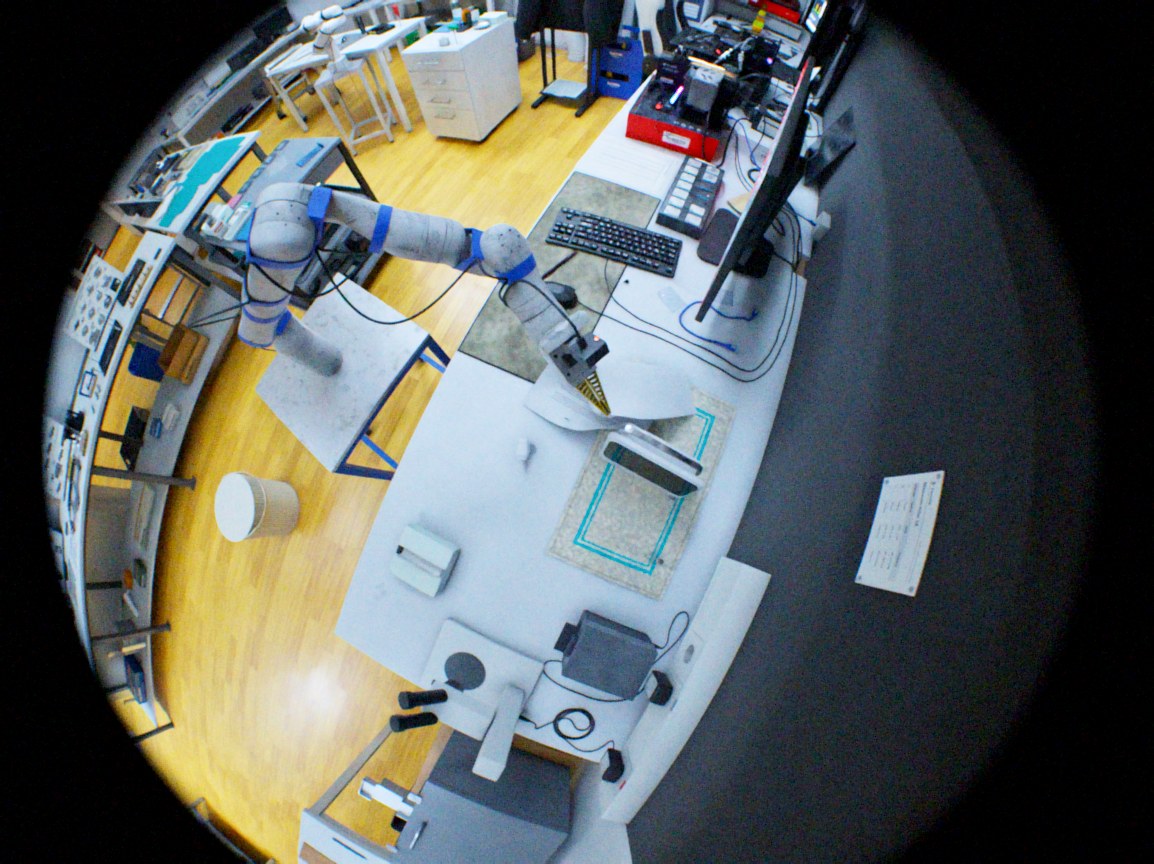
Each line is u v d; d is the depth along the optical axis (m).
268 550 1.489
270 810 1.160
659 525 0.801
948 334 0.327
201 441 1.578
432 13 1.779
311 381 0.877
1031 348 0.179
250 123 2.166
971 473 0.249
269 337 0.582
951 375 0.312
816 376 0.700
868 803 0.165
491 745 0.489
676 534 0.797
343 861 0.560
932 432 0.328
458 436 0.835
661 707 0.585
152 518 1.299
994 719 0.101
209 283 1.524
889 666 0.256
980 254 0.260
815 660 0.372
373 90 2.086
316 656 1.408
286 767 1.262
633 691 0.634
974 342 0.275
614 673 0.641
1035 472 0.161
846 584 0.389
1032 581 0.131
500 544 0.797
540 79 2.033
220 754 1.218
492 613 0.772
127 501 1.329
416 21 1.220
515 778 0.731
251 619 1.423
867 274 0.579
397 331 0.897
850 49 0.663
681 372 0.840
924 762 0.143
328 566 1.486
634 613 0.773
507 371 0.857
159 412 1.404
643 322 0.881
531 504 0.812
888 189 0.521
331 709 1.360
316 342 0.762
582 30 1.401
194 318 1.500
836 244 0.762
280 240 0.300
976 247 0.267
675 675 0.610
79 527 0.649
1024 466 0.177
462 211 1.787
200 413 1.606
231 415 1.603
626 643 0.651
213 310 1.503
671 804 0.438
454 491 0.815
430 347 0.942
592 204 0.940
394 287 1.709
